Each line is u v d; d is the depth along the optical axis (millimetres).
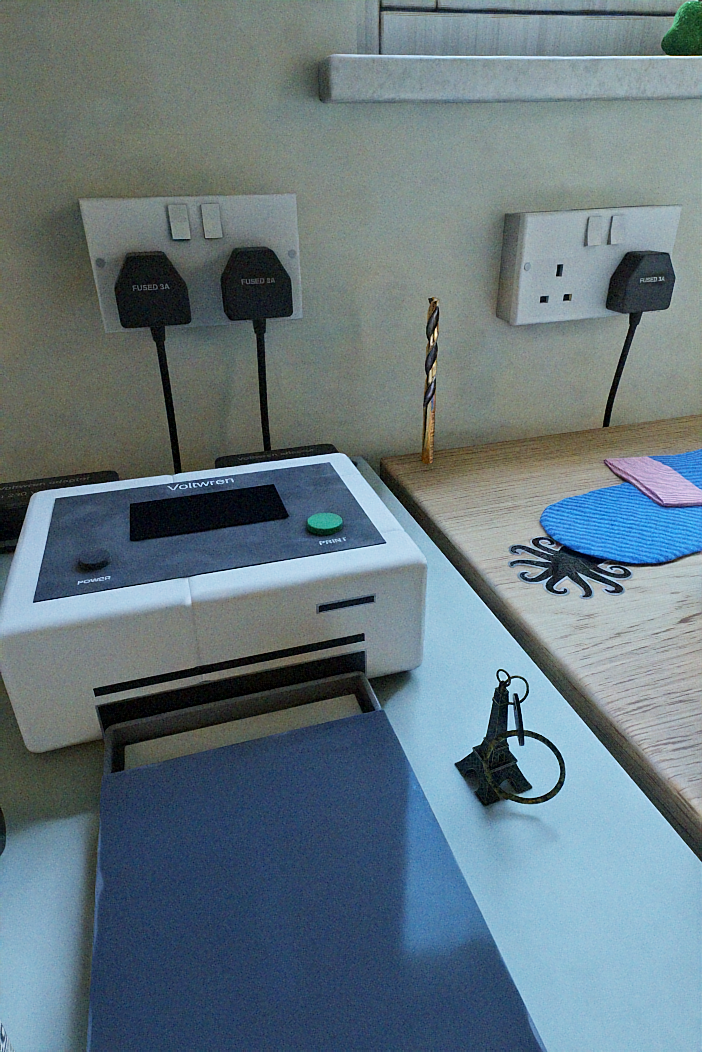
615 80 502
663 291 565
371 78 456
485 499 493
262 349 502
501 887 229
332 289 545
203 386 551
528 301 560
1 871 239
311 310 548
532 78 485
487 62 472
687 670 324
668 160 579
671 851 240
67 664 263
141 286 448
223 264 479
